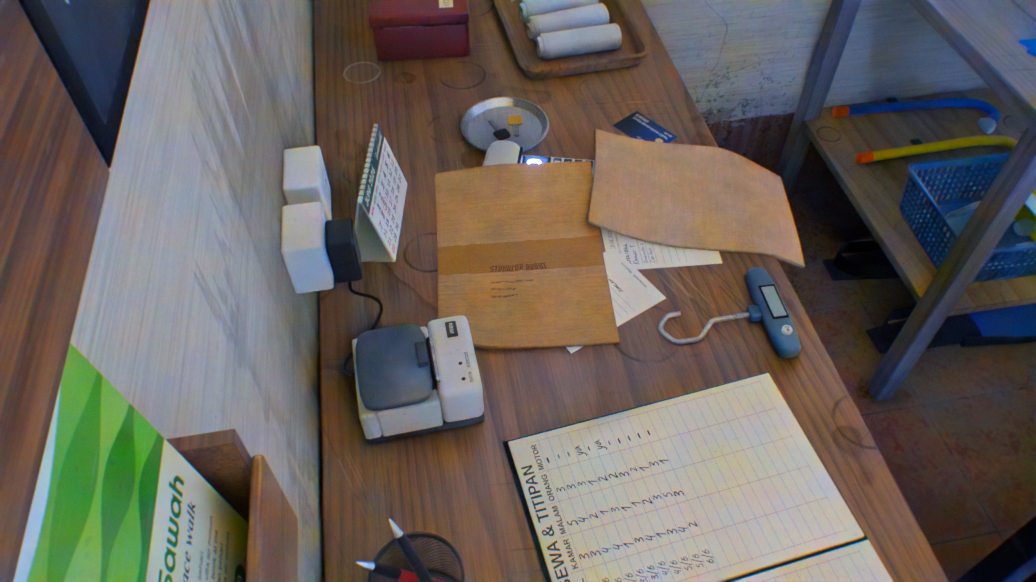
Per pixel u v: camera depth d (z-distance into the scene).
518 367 0.908
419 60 1.308
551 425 0.859
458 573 0.716
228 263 0.580
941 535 1.559
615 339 0.927
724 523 0.774
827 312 1.925
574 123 1.199
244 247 0.638
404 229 1.053
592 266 1.001
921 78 1.947
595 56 1.308
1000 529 1.567
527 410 0.871
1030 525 0.923
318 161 0.880
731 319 0.940
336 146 1.164
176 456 0.328
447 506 0.798
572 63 1.253
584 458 0.822
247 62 0.760
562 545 0.760
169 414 0.414
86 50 0.341
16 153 0.178
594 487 0.800
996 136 1.827
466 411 0.829
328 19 1.390
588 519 0.777
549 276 0.991
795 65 1.843
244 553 0.378
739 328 0.944
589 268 0.999
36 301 0.177
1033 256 1.511
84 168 0.213
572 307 0.959
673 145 1.157
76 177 0.207
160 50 0.488
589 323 0.943
